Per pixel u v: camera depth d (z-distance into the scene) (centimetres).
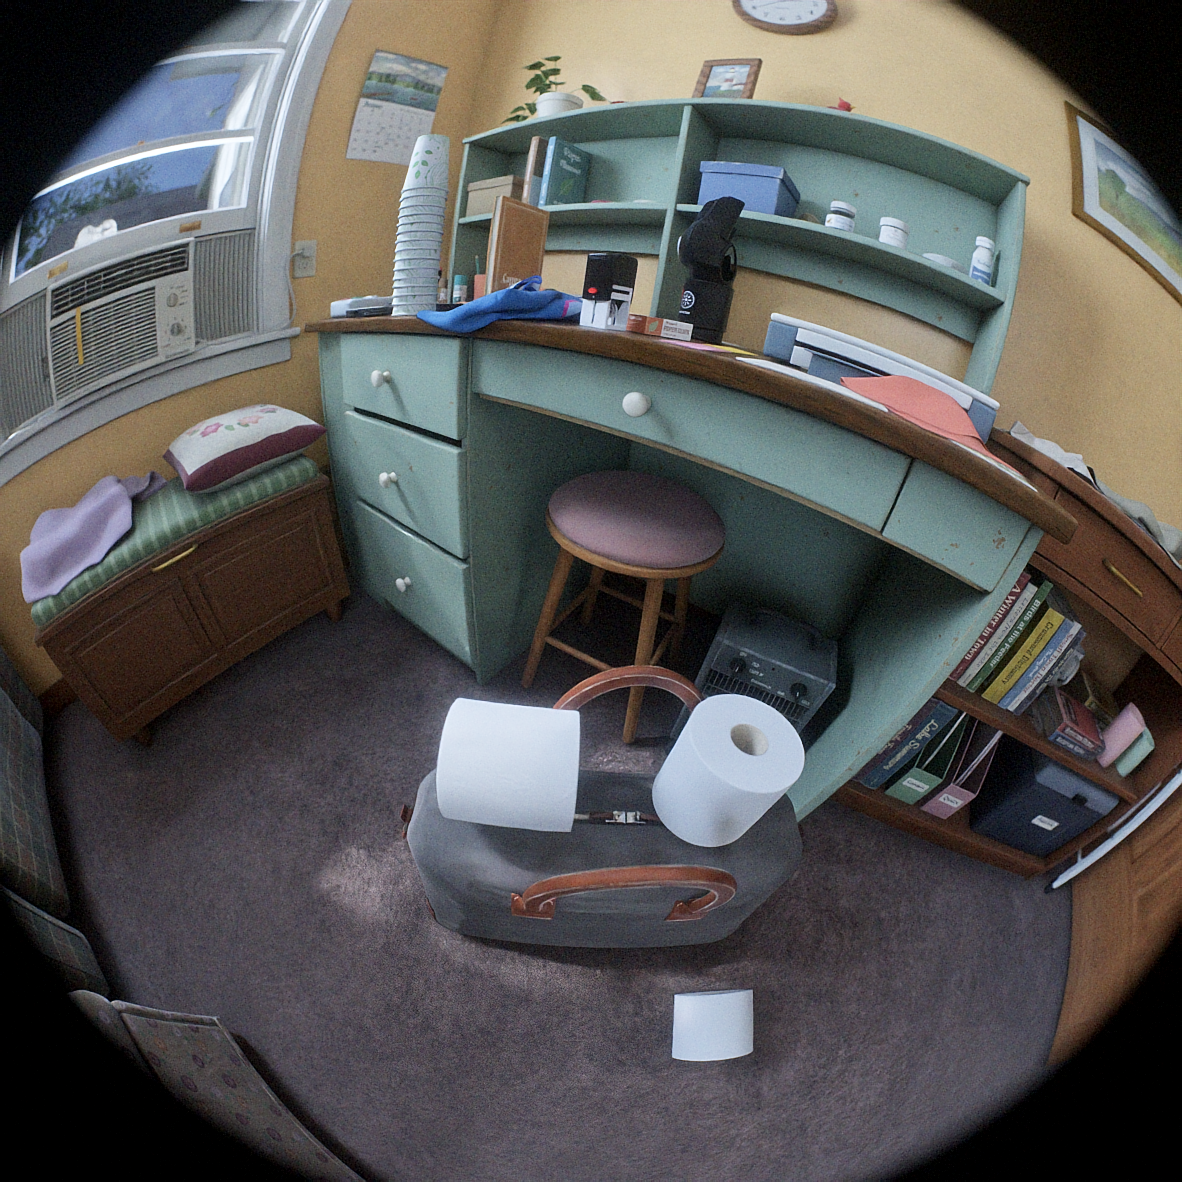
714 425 38.6
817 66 32.1
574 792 30.9
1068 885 39.7
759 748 36.2
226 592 64.9
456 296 88.4
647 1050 34.1
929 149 28.0
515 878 34.1
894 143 32.0
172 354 51.9
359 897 48.6
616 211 65.6
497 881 33.9
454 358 50.3
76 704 47.7
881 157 38.9
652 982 44.9
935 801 62.1
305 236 68.6
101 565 37.5
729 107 40.5
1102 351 32.0
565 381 45.3
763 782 30.9
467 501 64.7
